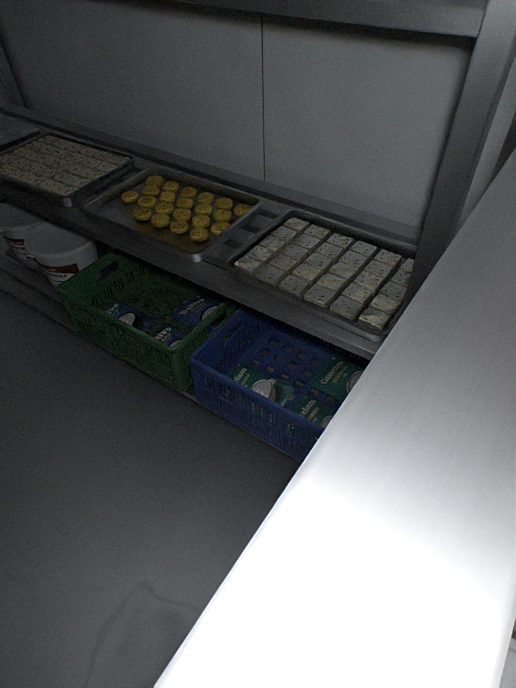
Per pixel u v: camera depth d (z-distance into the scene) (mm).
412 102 811
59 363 1452
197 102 1077
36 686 881
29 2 1190
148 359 1154
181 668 71
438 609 75
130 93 1182
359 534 84
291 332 1259
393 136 865
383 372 110
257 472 1173
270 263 801
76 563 1031
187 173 1093
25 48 1307
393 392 106
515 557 80
